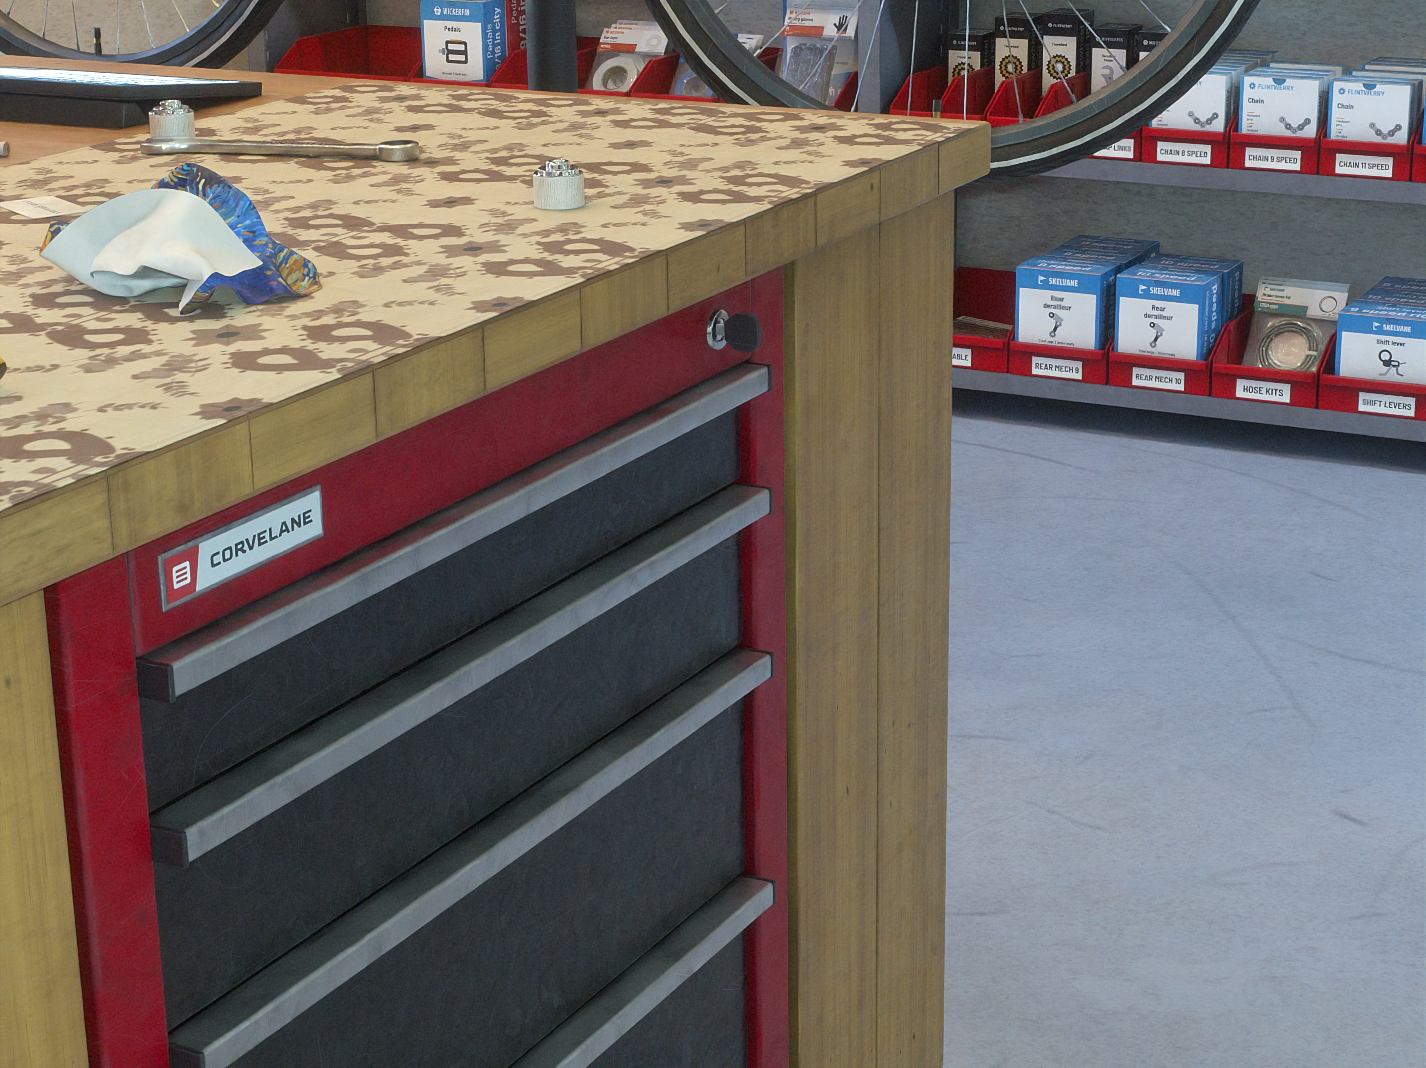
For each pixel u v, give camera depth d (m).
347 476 1.362
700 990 1.824
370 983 1.458
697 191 1.743
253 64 4.900
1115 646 3.426
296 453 1.283
